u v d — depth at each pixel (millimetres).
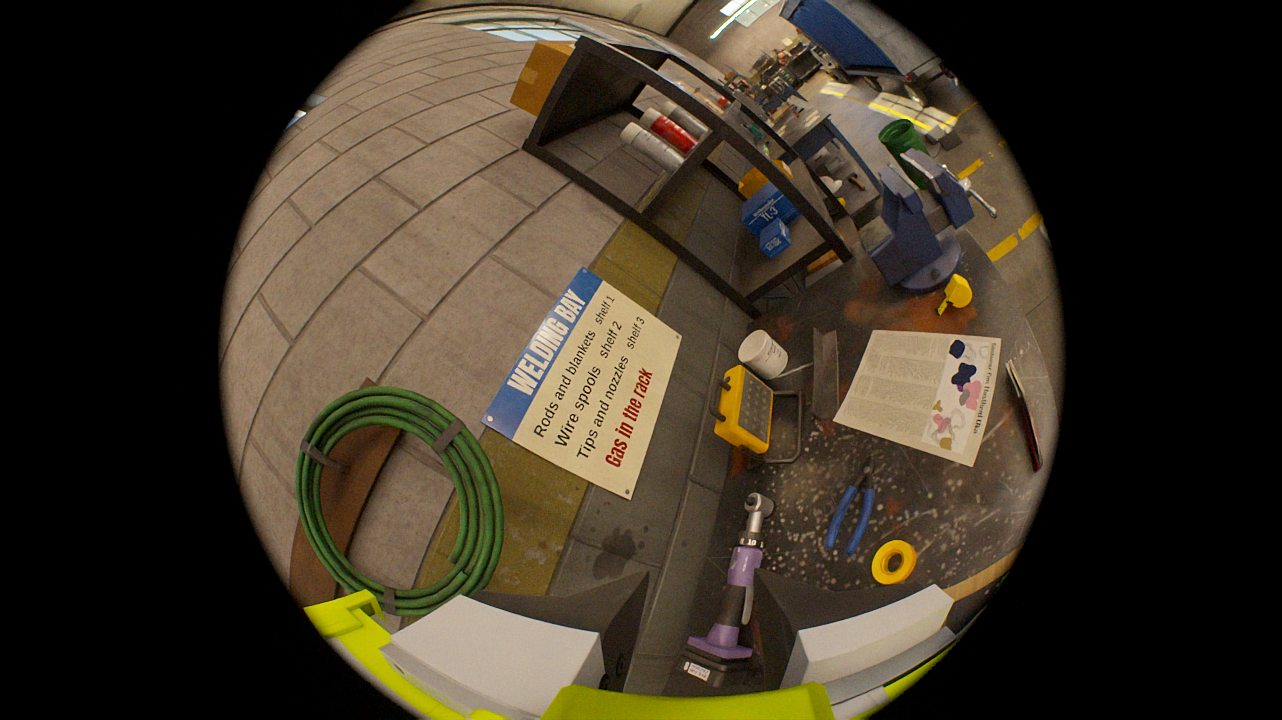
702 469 676
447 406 446
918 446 342
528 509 454
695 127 1010
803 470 522
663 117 826
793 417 621
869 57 1561
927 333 410
